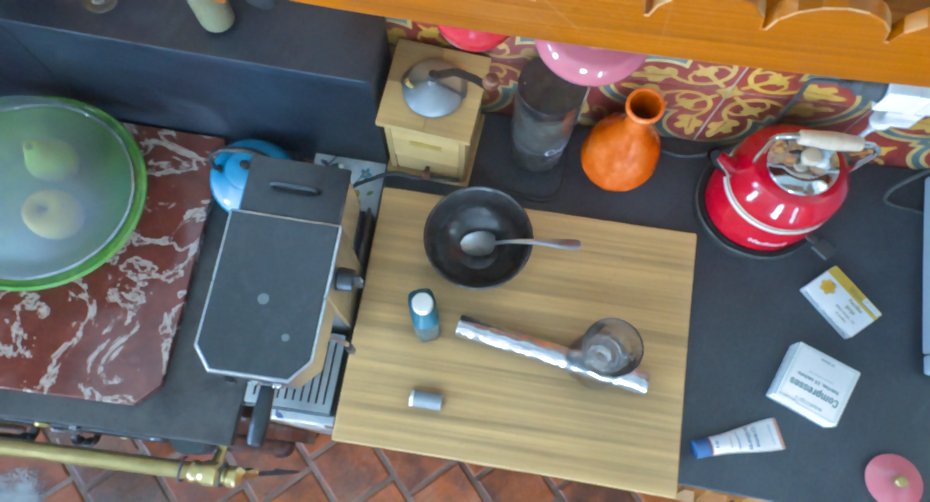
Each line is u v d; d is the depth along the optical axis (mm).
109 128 1270
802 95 1173
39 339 1283
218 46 1098
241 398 1283
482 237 1262
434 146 1197
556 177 1337
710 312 1279
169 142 1376
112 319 1293
